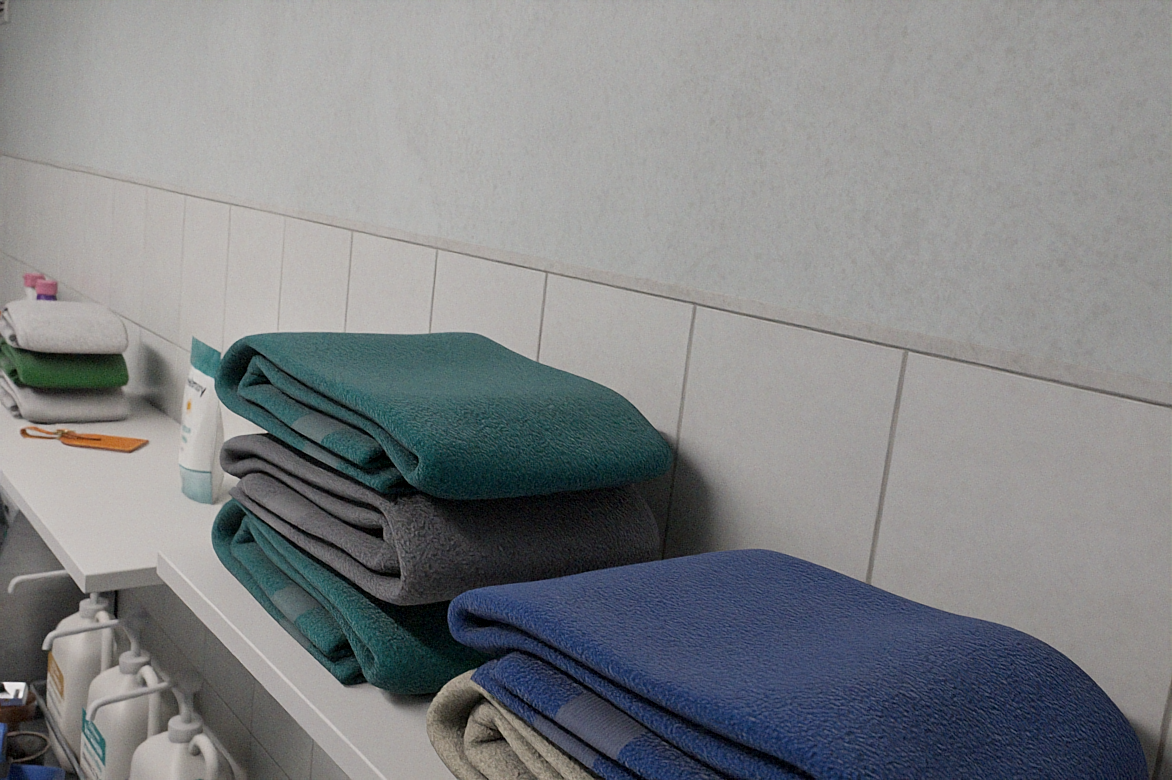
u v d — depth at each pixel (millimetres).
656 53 892
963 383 678
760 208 807
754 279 813
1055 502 632
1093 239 614
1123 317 602
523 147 1039
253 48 1541
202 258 1708
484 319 1093
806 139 772
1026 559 647
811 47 768
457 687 640
